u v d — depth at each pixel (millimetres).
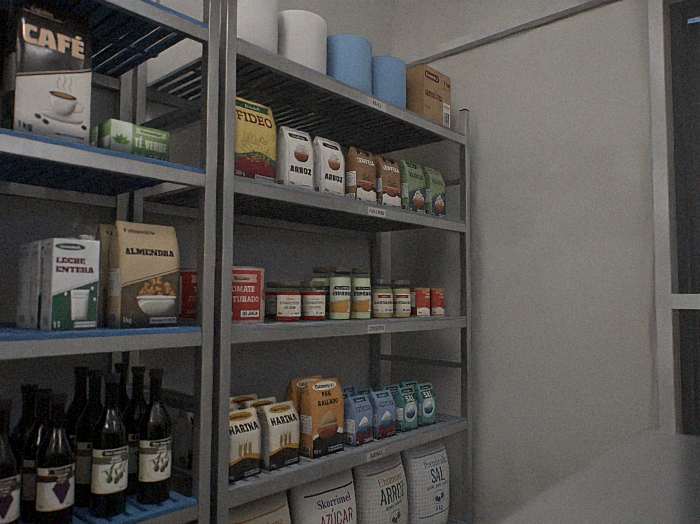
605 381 1998
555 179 2158
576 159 2107
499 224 2310
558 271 2133
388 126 2124
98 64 1571
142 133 1257
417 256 2583
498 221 2313
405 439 1885
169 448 1284
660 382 1849
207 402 1313
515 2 2310
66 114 1138
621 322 1971
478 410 2332
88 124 1170
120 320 1204
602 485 512
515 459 2212
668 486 510
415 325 1950
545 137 2194
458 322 2162
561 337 2112
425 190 2092
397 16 2736
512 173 2281
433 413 2078
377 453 1770
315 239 2315
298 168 1614
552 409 2122
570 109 2132
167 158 1301
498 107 2339
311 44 1700
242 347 2019
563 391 2097
